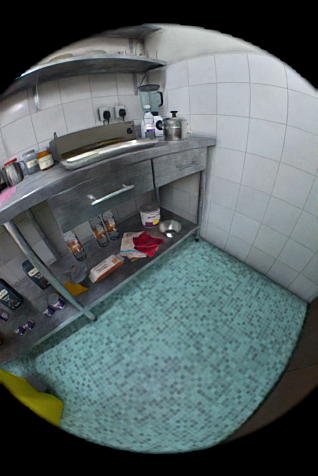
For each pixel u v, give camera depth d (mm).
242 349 665
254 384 494
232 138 711
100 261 991
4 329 567
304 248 677
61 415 353
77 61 361
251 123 581
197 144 704
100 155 448
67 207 441
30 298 767
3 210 289
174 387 562
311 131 372
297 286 802
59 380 545
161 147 573
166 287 1034
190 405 476
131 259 982
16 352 480
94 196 492
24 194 336
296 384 279
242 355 639
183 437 319
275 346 624
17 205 316
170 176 698
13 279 827
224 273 1073
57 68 344
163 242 1078
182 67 589
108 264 904
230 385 526
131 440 302
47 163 566
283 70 248
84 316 888
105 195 521
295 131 437
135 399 515
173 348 727
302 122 381
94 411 434
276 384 447
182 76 639
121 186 549
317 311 548
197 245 1314
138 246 1009
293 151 502
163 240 1091
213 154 861
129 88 778
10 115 397
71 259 1020
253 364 584
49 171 520
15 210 317
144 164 568
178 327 819
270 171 654
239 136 674
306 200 567
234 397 467
